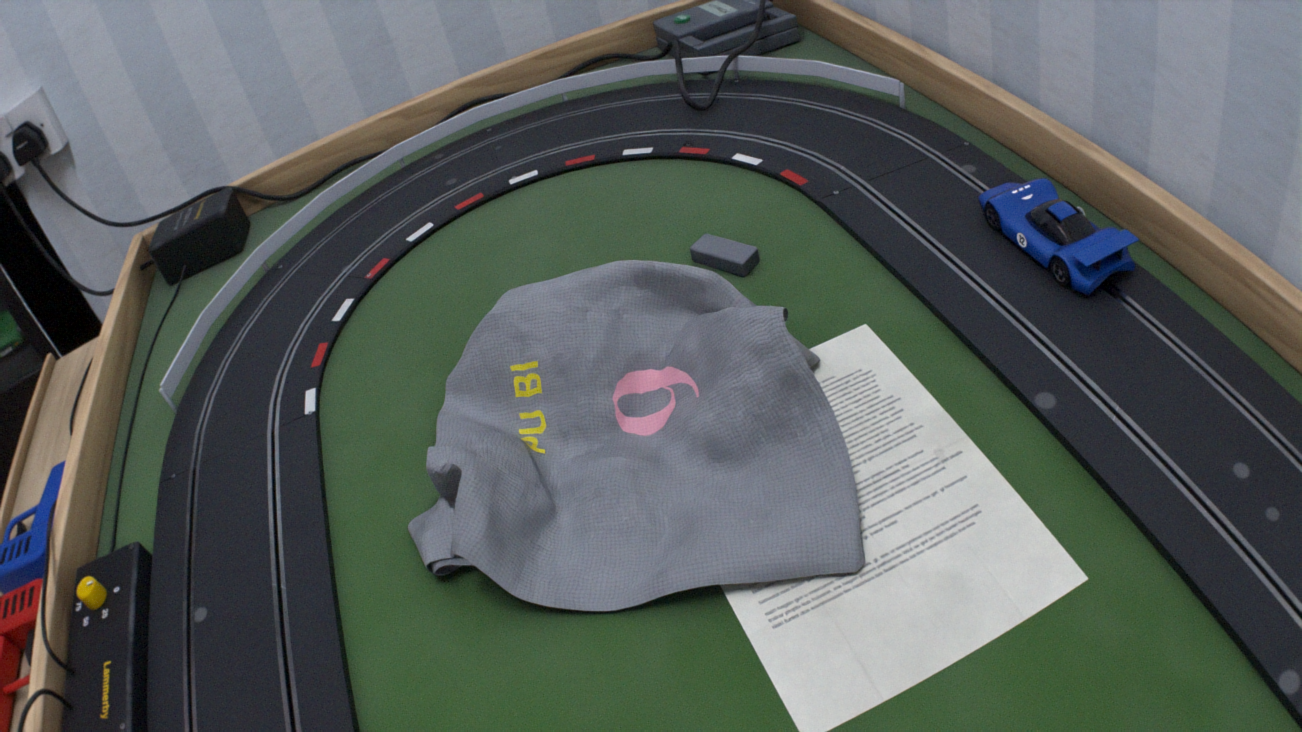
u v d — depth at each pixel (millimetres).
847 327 564
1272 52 389
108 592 489
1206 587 352
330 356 673
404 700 424
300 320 711
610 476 492
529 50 1043
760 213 683
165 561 526
